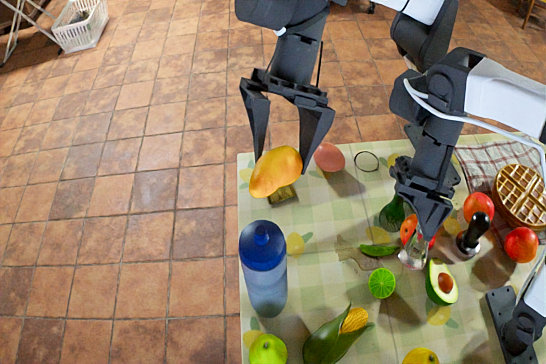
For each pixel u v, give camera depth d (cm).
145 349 139.5
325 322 67.8
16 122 226.7
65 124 220.8
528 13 264.9
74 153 204.9
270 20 42.0
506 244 71.3
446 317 66.6
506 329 61.1
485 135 94.4
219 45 260.7
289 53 45.9
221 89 230.8
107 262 162.9
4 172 199.2
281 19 42.4
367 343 65.0
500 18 286.3
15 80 258.9
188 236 170.3
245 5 41.4
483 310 66.6
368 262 74.6
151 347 140.0
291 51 45.7
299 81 47.1
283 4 41.2
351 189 85.5
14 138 216.9
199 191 185.1
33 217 178.6
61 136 214.5
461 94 45.7
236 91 229.0
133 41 273.2
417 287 70.8
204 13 291.3
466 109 46.2
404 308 68.4
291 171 45.7
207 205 180.0
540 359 59.1
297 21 44.6
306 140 49.8
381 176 87.3
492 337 63.2
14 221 177.7
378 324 67.0
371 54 248.8
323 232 79.2
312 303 70.2
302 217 81.6
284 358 59.7
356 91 225.4
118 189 187.7
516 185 79.7
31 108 234.8
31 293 152.7
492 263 72.4
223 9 293.4
